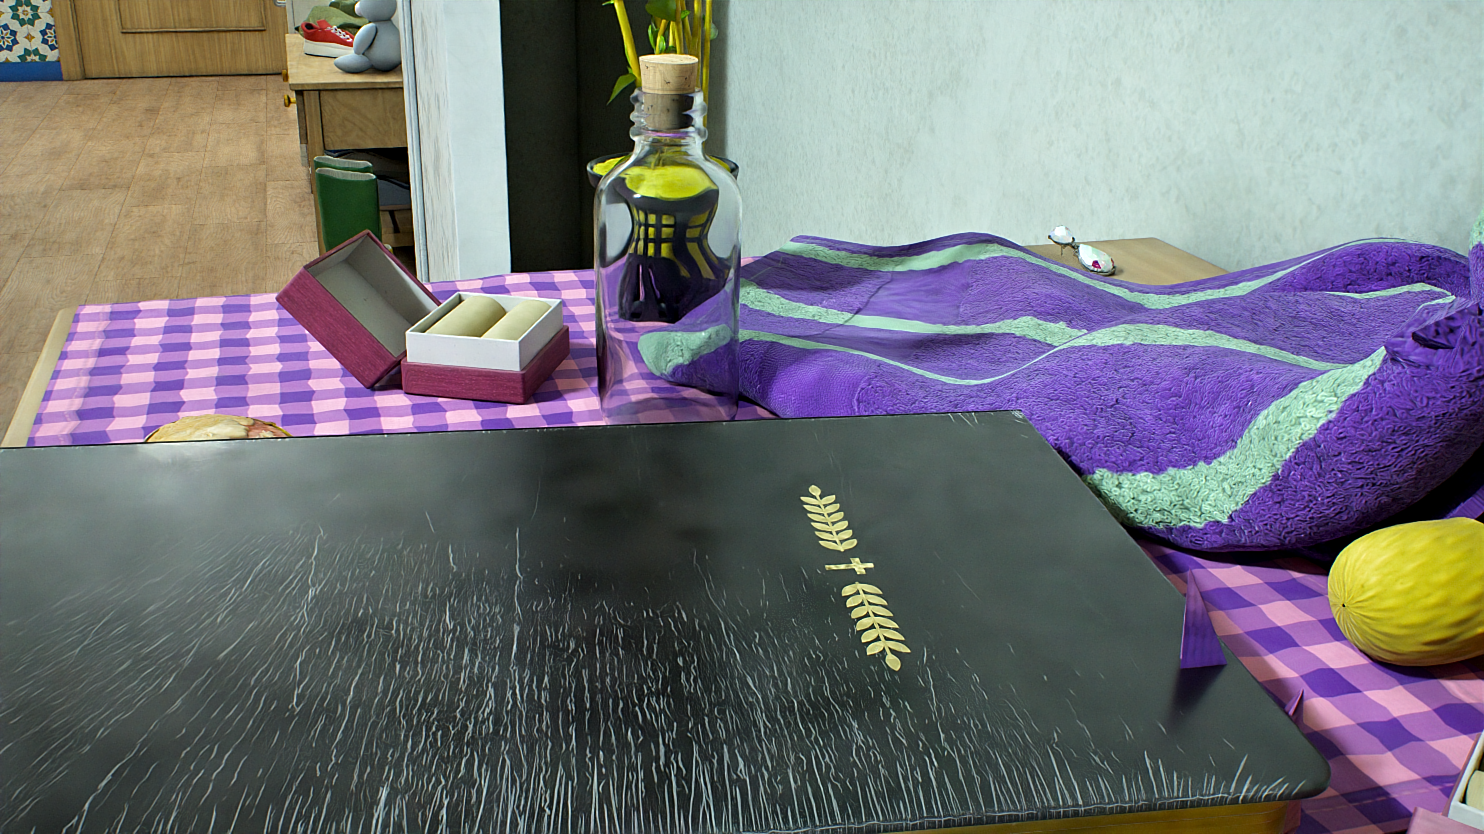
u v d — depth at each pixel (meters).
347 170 2.995
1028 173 0.744
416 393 0.418
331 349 0.418
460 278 1.080
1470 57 0.458
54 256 3.572
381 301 0.454
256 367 0.438
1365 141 0.506
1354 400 0.303
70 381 0.424
